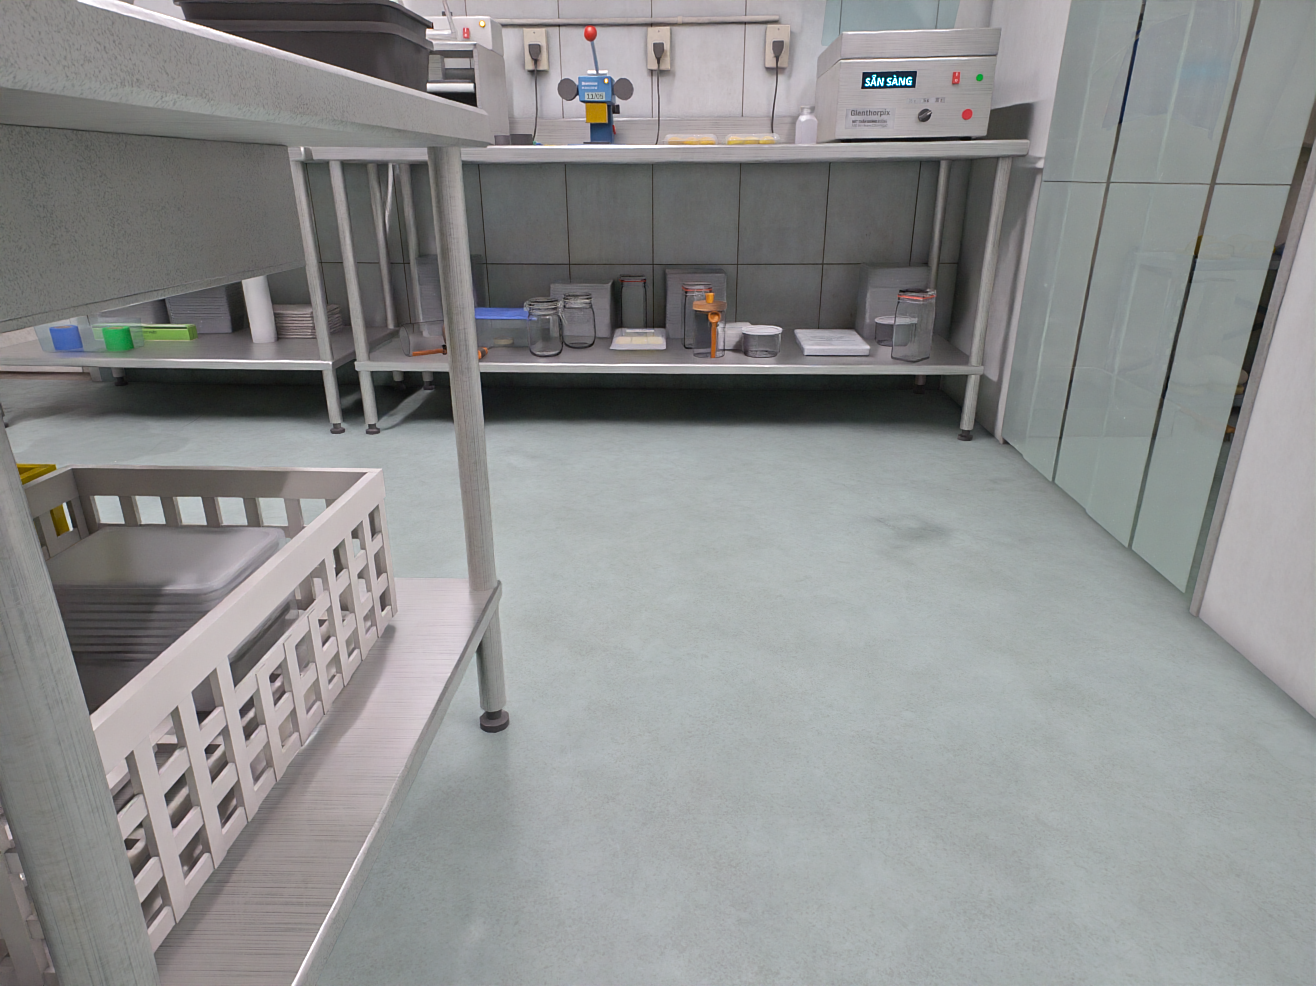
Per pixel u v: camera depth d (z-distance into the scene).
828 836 1.020
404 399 2.999
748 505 2.029
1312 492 1.253
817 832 1.026
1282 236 2.870
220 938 0.626
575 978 0.845
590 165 2.887
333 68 0.576
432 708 0.884
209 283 0.807
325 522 0.846
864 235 2.922
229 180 0.841
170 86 0.397
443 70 2.498
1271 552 1.336
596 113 2.570
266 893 0.663
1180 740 1.195
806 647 1.421
